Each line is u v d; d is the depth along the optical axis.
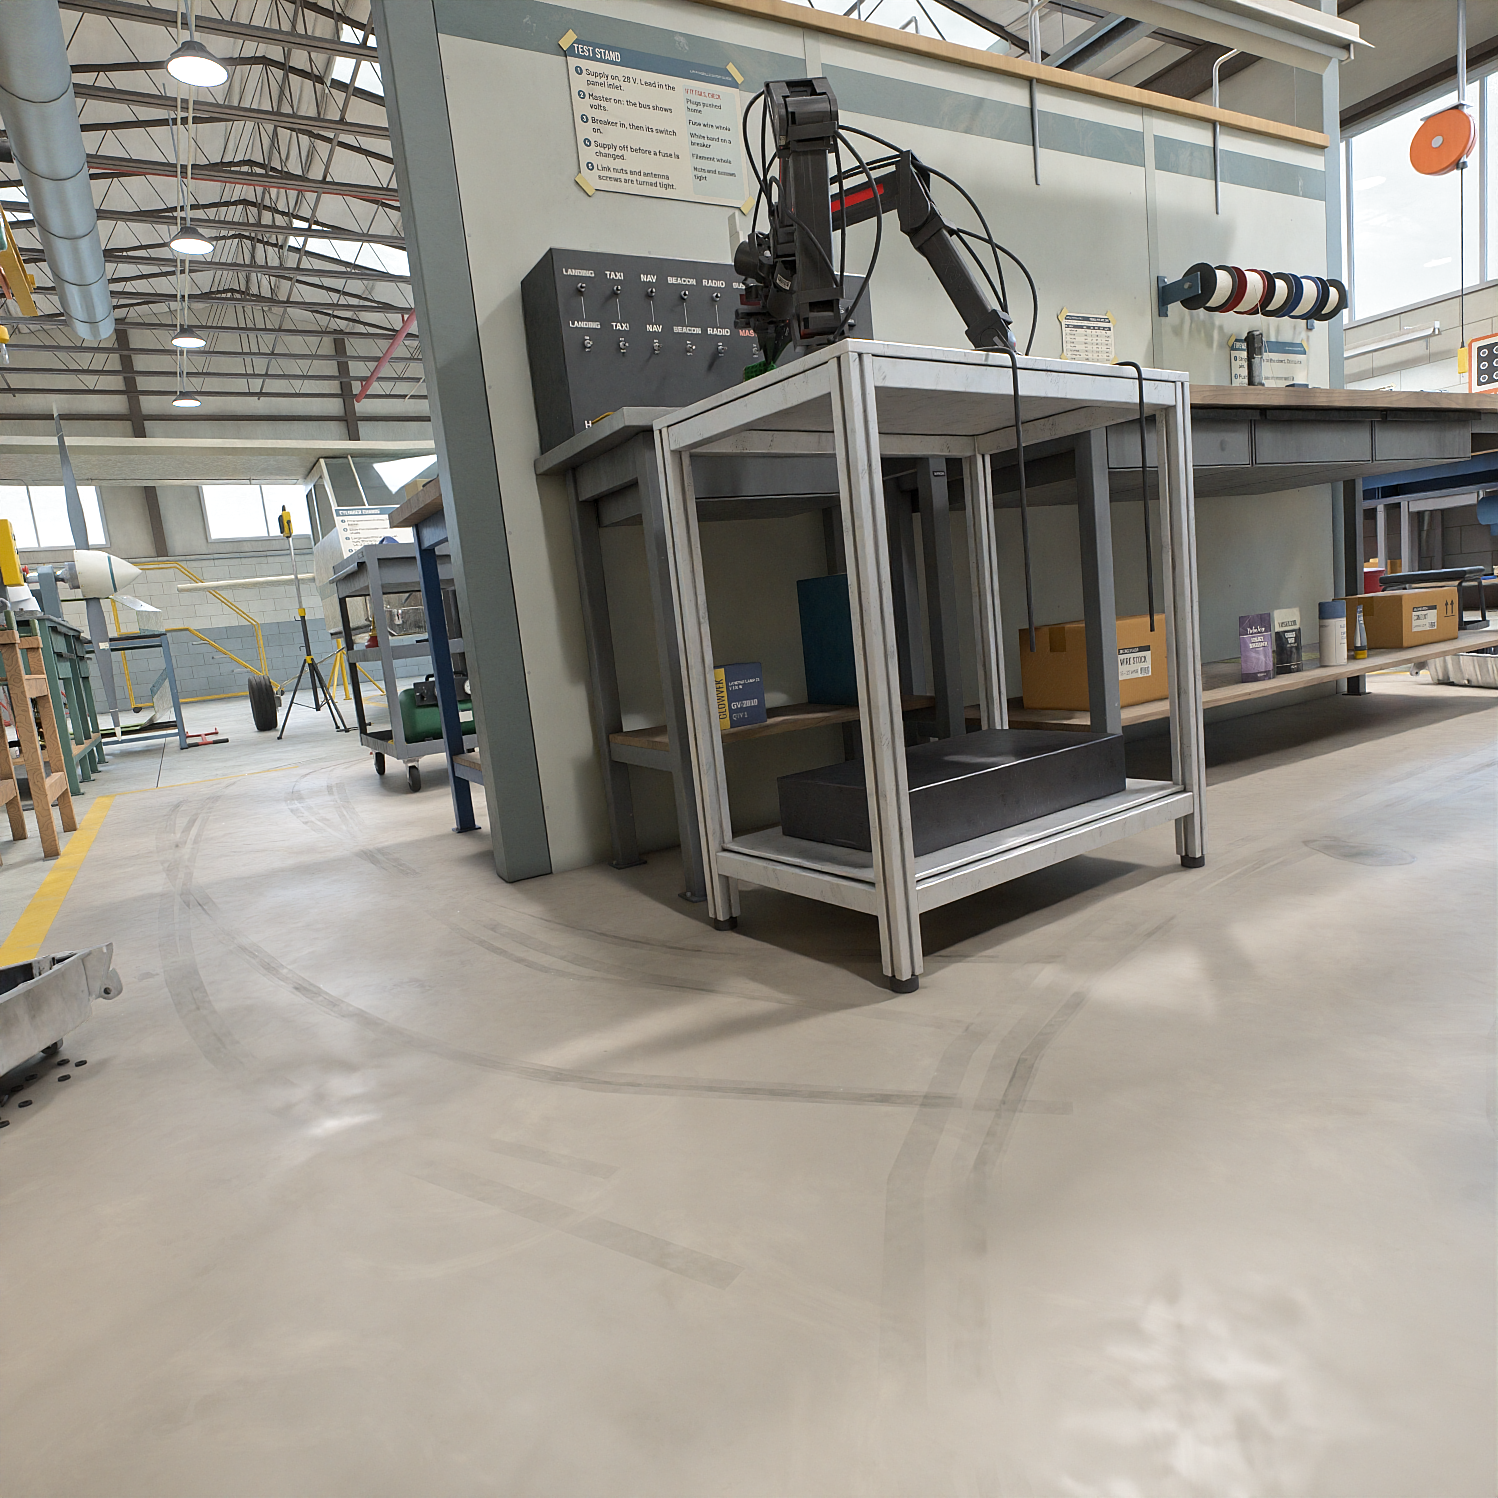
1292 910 1.501
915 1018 1.259
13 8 5.516
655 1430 0.661
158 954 1.909
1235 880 1.670
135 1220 0.983
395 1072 1.262
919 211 1.722
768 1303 0.770
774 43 2.352
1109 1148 0.930
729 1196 0.917
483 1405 0.698
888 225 2.550
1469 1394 0.623
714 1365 0.712
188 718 11.392
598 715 2.178
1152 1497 0.576
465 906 2.020
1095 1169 0.899
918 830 1.453
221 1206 0.992
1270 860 1.760
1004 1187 0.886
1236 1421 0.621
